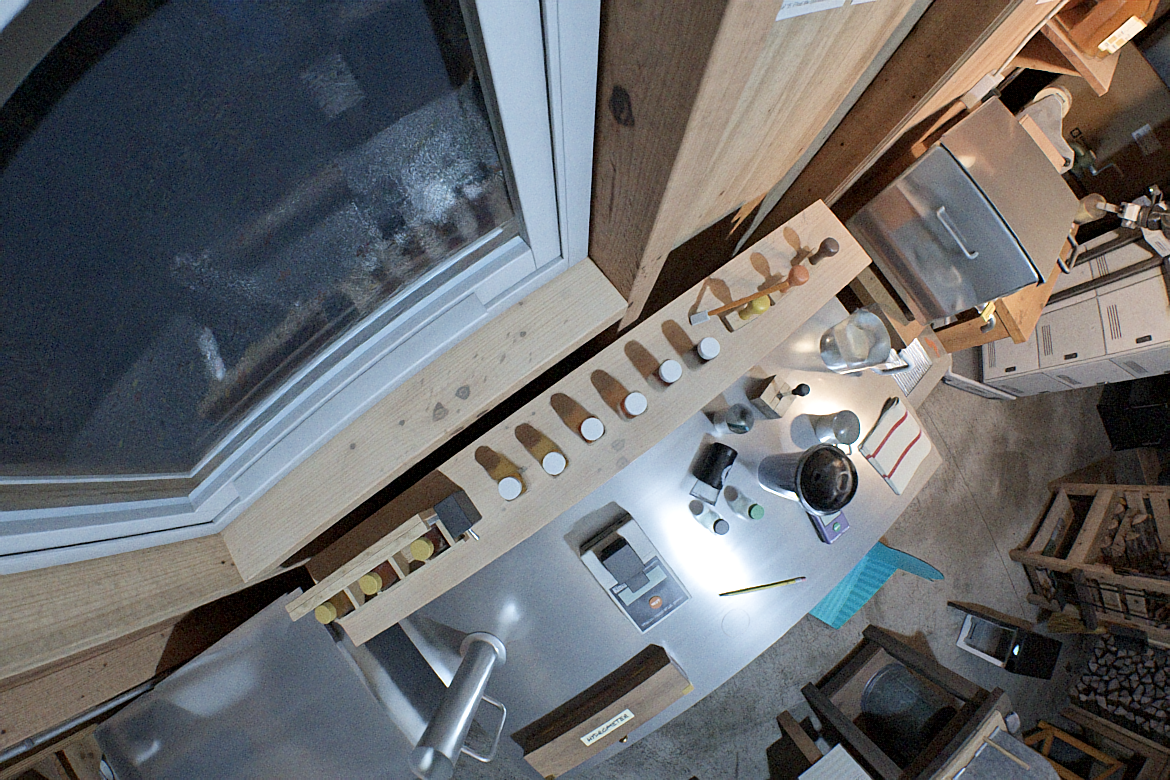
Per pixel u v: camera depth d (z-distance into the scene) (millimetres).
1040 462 1475
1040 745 1105
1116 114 771
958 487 1458
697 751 1247
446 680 532
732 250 987
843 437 593
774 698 1291
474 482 447
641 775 1225
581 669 540
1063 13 324
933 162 421
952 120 791
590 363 474
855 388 630
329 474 353
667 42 127
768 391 581
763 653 1334
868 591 1287
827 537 554
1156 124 617
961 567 1381
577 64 160
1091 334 831
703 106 144
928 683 1269
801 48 267
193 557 285
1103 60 299
